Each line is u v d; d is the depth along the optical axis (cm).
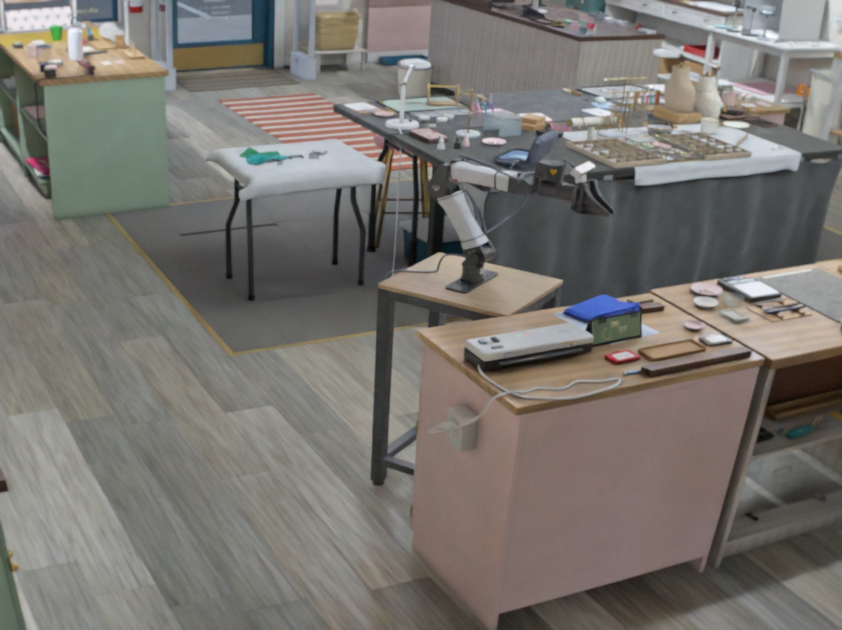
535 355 302.9
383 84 949.1
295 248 595.6
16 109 724.7
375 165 514.7
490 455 301.6
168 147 758.1
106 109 602.9
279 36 980.2
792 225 534.4
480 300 345.1
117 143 615.4
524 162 463.7
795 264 549.6
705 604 338.1
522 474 294.8
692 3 930.5
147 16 923.4
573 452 298.7
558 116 548.7
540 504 303.8
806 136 540.3
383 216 593.4
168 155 741.1
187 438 417.1
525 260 477.2
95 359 471.4
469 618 329.5
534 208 464.7
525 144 500.1
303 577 344.4
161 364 469.9
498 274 364.5
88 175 617.7
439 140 495.8
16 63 653.1
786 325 333.5
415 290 350.1
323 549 358.2
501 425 293.0
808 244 545.0
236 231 615.6
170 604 328.8
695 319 334.9
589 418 294.6
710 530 343.5
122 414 430.7
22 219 622.2
